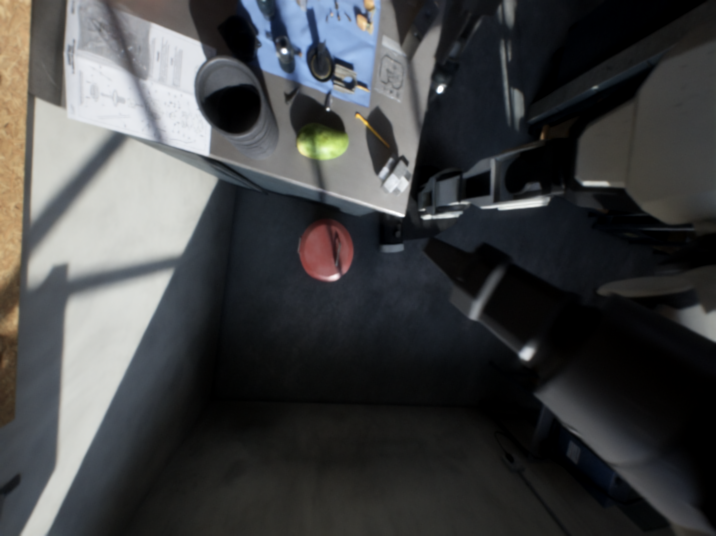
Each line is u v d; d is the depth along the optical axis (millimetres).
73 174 462
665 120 328
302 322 1481
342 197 582
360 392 1673
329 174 554
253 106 491
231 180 942
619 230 2014
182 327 953
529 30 1646
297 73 505
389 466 1276
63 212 455
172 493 922
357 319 1586
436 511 1114
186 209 851
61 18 391
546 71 1735
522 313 140
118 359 649
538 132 1793
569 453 1429
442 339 1813
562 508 1302
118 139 544
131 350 692
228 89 421
